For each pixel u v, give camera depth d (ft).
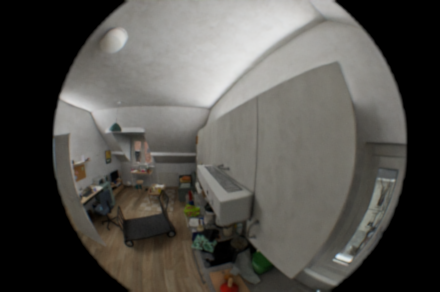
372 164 0.544
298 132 0.763
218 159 2.613
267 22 1.127
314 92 0.588
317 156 0.604
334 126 0.479
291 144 0.829
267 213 1.024
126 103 4.721
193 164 14.239
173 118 7.772
